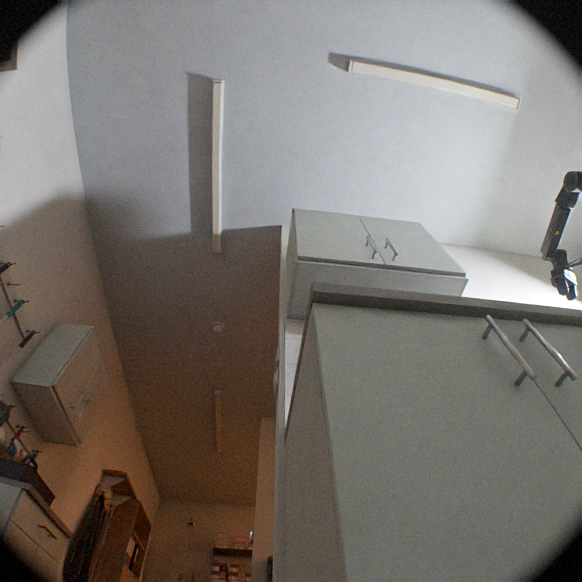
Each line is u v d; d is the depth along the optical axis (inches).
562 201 42.77
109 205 94.48
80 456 100.38
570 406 19.75
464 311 27.65
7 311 65.56
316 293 26.51
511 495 14.43
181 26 69.88
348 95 79.24
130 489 125.04
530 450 16.71
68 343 79.62
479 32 69.63
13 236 65.31
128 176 89.88
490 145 85.30
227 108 80.78
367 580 11.21
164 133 83.78
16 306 64.86
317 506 17.50
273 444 139.70
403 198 94.26
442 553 12.15
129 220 97.28
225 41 72.14
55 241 81.15
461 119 81.80
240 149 86.56
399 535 12.74
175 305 115.08
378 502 13.91
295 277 54.58
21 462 54.09
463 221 98.11
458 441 16.98
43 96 66.94
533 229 99.22
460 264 89.51
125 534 119.75
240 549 173.70
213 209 93.32
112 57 72.81
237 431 157.24
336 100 79.93
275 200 94.47
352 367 20.97
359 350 22.44
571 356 24.46
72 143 82.44
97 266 105.37
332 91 78.74
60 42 67.31
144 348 126.52
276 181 91.44
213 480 185.32
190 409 147.67
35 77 62.38
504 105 78.27
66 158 80.90
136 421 152.55
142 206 94.93
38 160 69.94
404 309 27.47
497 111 80.19
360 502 13.85
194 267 106.61
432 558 11.98
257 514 114.56
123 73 75.10
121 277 108.46
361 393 19.23
